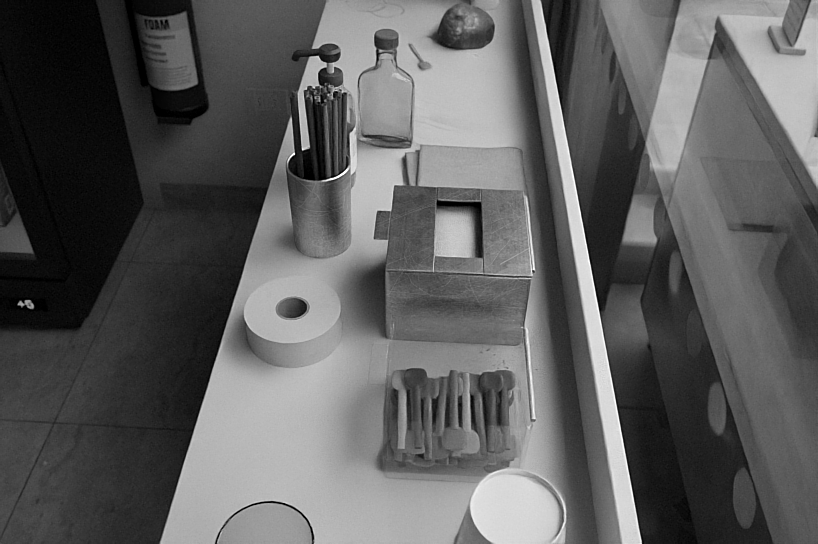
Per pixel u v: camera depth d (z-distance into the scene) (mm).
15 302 2080
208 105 2227
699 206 1680
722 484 1479
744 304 1417
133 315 2219
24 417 1947
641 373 2093
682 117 3086
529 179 1130
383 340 890
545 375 855
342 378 847
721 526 1473
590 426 764
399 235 863
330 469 762
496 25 1510
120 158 2353
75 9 2012
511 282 825
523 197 919
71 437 1905
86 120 2109
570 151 1927
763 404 1318
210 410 812
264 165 2464
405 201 909
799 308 1206
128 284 2313
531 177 1134
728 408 1468
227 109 2342
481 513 573
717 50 1611
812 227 1176
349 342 887
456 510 731
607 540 674
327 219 954
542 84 1222
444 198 915
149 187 2539
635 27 1763
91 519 1743
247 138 2403
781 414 1249
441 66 1381
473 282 827
